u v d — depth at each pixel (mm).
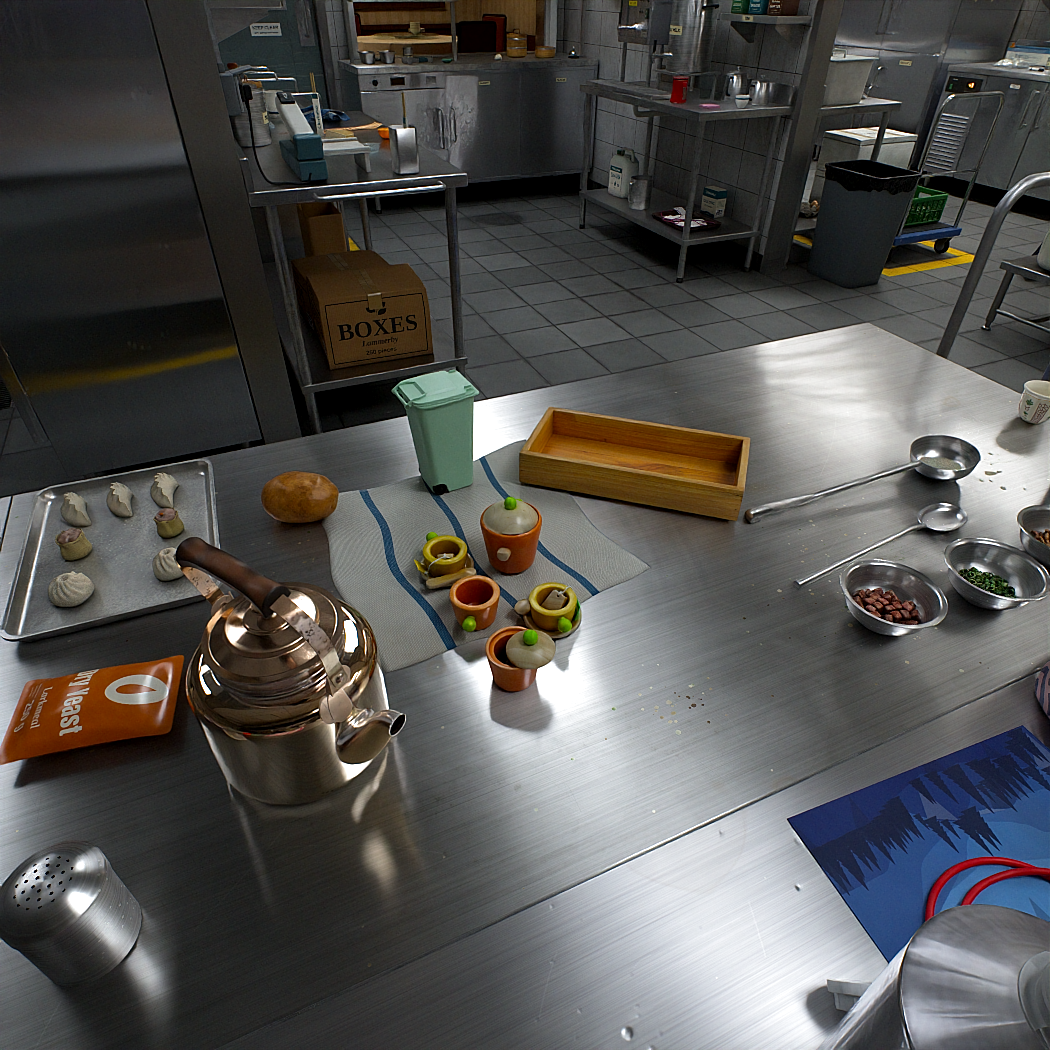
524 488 995
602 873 573
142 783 630
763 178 3850
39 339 1948
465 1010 492
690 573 855
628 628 782
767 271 4134
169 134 1802
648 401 1205
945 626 787
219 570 503
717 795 622
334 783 601
